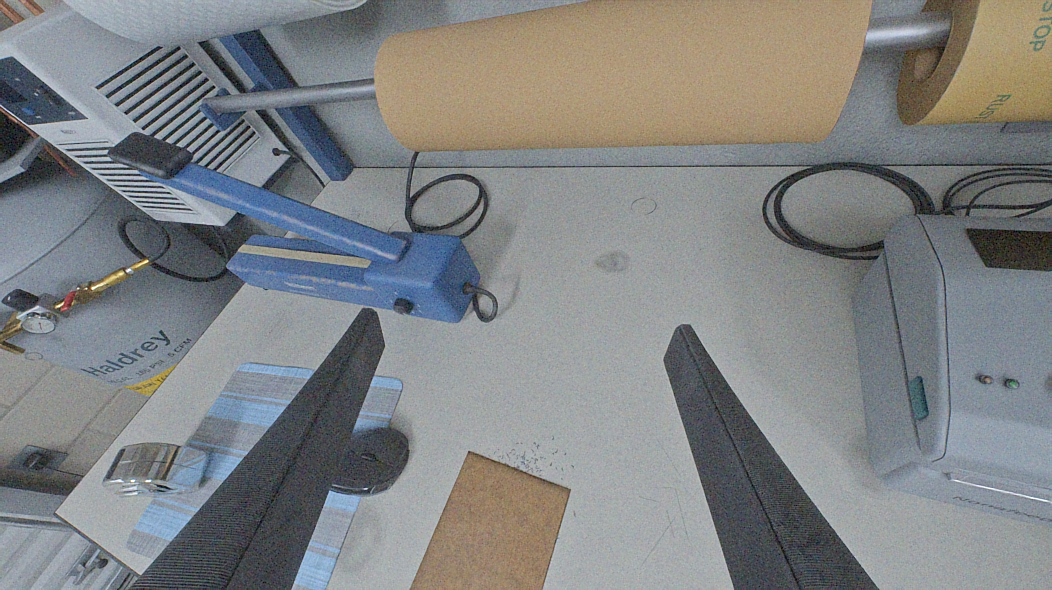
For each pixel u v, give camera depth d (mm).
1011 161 488
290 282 636
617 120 378
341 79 715
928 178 505
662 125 369
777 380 413
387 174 851
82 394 1332
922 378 285
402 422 497
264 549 67
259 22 428
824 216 512
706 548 348
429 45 425
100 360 994
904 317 319
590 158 684
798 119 327
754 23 304
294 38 675
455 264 515
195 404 606
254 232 1396
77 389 1319
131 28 457
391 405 513
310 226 510
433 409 496
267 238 695
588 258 573
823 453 366
